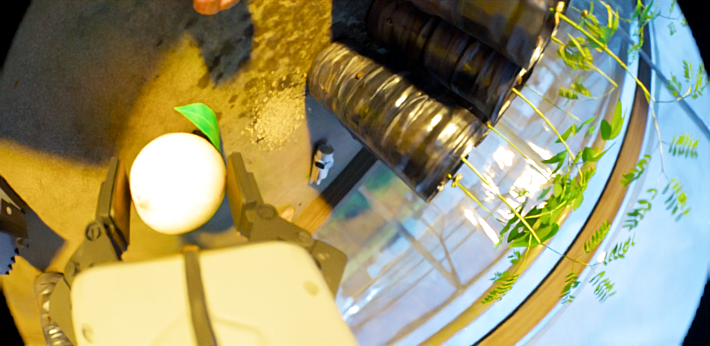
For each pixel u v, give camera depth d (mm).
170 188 87
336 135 292
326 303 73
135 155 107
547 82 31125
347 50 161
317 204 387
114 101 75
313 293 75
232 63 127
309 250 112
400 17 148
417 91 137
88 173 78
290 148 247
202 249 237
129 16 53
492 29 80
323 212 382
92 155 76
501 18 70
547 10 50
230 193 122
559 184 162
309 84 180
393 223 2570
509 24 69
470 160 20013
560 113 4167
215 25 98
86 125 64
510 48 81
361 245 7518
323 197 385
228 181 125
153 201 81
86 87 54
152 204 81
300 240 108
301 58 164
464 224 5623
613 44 1866
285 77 167
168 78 98
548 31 88
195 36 94
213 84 127
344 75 155
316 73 168
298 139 245
